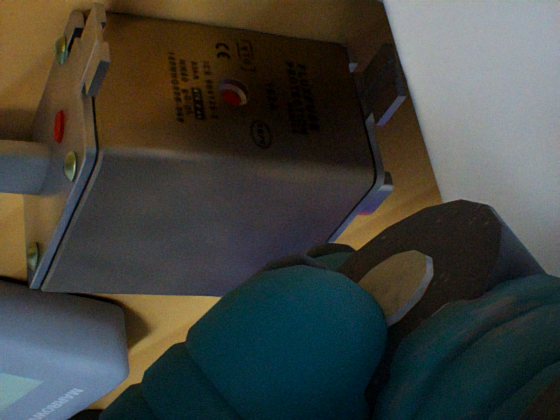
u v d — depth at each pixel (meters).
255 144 0.167
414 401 0.068
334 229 0.185
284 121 0.172
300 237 0.186
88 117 0.158
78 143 0.159
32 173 0.178
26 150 0.175
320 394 0.071
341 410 0.072
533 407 0.057
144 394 0.075
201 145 0.163
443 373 0.066
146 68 0.167
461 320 0.069
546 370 0.060
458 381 0.064
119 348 0.255
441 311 0.072
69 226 0.170
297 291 0.074
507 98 0.116
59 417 0.270
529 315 0.067
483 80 0.120
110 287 0.190
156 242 0.179
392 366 0.072
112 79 0.163
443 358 0.068
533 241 0.110
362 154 0.175
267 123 0.170
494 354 0.064
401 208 0.246
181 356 0.075
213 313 0.076
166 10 0.174
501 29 0.119
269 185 0.169
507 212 0.114
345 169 0.172
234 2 0.175
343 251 0.104
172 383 0.073
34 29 0.173
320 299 0.074
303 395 0.071
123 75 0.164
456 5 0.125
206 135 0.164
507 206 0.114
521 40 0.116
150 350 0.293
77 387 0.256
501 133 0.116
